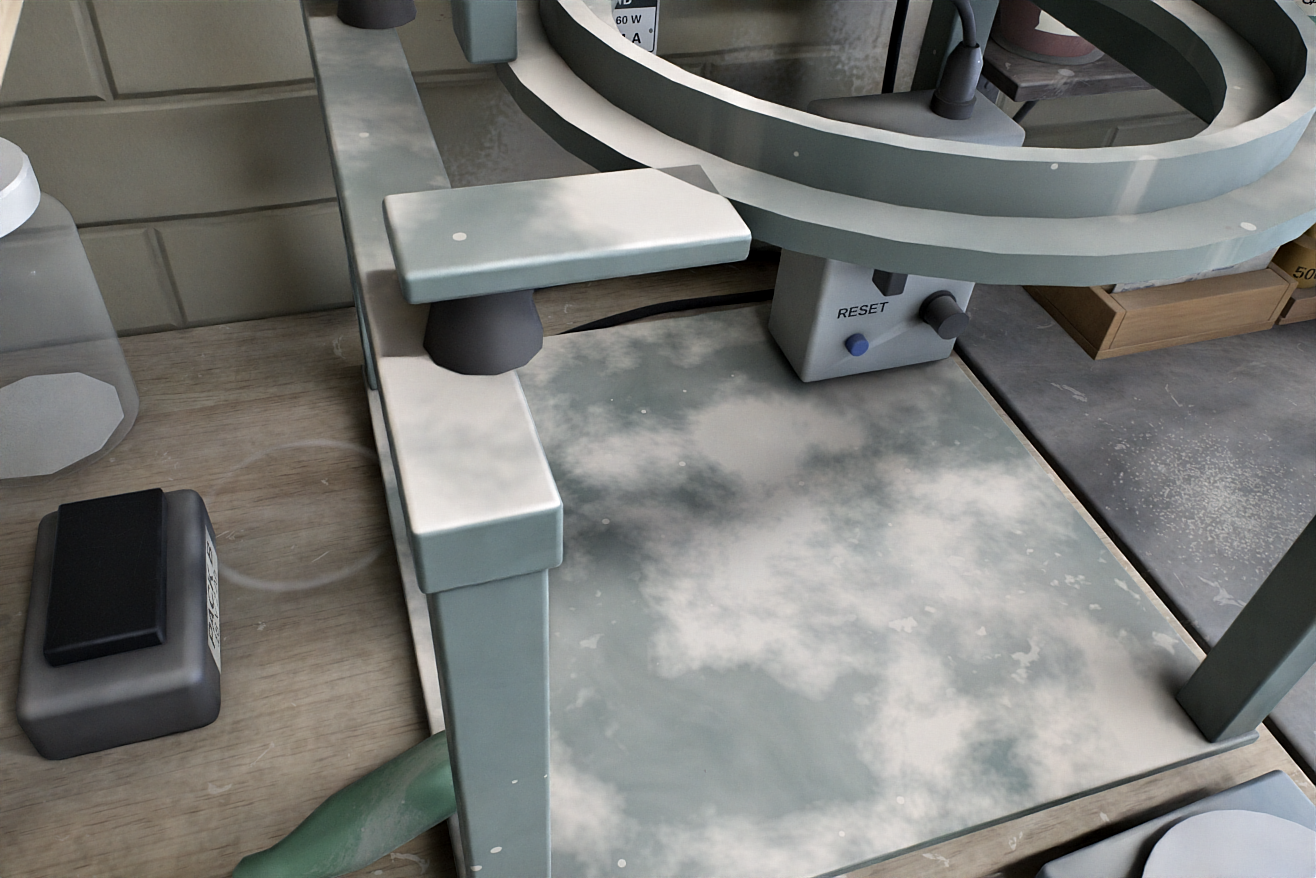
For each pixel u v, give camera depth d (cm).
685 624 47.5
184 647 42.7
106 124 54.5
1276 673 41.0
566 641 46.3
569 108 25.5
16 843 40.3
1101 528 57.9
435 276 20.2
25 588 49.0
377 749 44.3
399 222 21.3
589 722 43.5
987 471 56.3
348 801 37.8
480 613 21.9
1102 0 35.6
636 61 24.4
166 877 39.8
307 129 58.1
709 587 49.1
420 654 45.3
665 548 50.7
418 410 21.7
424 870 40.7
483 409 21.9
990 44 62.3
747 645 46.9
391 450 22.1
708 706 44.4
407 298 20.3
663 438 56.4
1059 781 43.0
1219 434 63.3
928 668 46.6
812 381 60.8
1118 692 46.4
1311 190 25.0
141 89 53.9
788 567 50.4
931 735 44.1
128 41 52.1
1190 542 56.5
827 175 23.2
